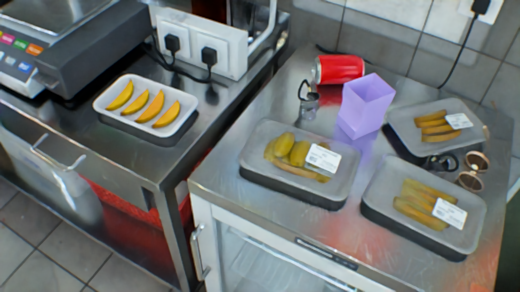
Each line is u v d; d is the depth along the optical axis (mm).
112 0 992
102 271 1527
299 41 1110
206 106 917
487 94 931
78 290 1468
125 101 904
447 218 678
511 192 1076
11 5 974
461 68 923
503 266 1298
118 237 1412
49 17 926
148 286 1498
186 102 911
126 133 852
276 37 1117
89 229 1426
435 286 625
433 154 784
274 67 1153
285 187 749
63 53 857
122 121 850
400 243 678
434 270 644
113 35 938
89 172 932
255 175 765
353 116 811
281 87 941
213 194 737
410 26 921
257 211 712
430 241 681
